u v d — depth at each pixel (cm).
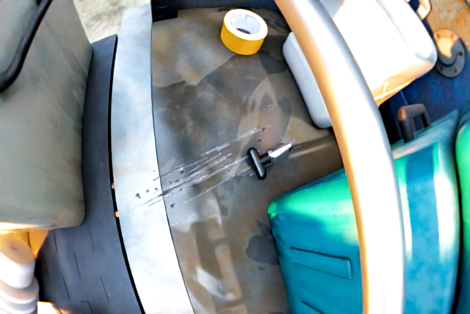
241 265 32.4
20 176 10.4
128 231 29.0
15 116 9.8
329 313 18.5
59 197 19.0
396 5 14.9
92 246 25.9
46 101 17.0
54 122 19.6
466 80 17.4
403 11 14.4
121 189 30.6
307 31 7.8
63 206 19.7
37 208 13.1
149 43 39.4
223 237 33.1
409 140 16.5
